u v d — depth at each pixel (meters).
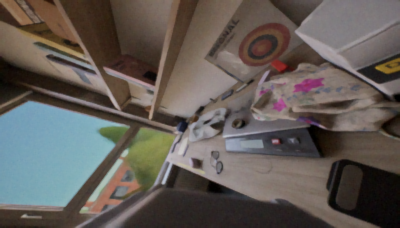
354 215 0.098
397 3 0.123
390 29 0.123
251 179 0.304
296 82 0.255
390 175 0.103
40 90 1.209
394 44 0.134
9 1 0.538
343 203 0.100
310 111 0.216
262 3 0.367
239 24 0.435
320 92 0.203
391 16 0.121
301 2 0.362
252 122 0.361
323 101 0.196
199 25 0.479
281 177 0.248
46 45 0.545
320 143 0.222
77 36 0.427
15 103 1.217
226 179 0.379
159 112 1.583
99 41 0.515
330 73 0.212
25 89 1.193
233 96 0.676
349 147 0.188
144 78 0.651
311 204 0.190
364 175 0.104
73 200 1.050
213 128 0.562
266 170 0.283
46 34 0.492
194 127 0.826
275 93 0.306
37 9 0.374
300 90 0.237
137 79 0.626
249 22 0.419
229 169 0.391
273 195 0.243
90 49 0.497
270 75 0.433
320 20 0.207
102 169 1.245
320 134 0.230
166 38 0.367
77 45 0.532
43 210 0.954
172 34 0.355
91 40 0.478
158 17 0.480
